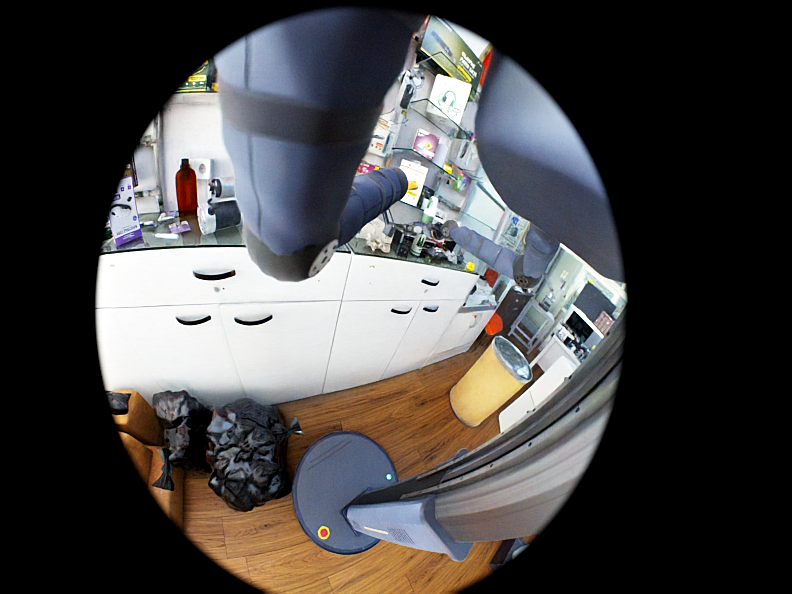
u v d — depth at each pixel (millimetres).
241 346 669
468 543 156
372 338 1025
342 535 496
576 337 2360
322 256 150
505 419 1327
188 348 572
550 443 99
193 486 536
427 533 186
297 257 131
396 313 944
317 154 65
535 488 90
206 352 624
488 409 1172
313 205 92
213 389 763
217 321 575
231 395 846
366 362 1162
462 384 1405
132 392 465
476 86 614
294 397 1080
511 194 132
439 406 1416
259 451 626
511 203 160
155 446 483
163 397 539
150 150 364
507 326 3215
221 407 647
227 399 852
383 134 669
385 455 806
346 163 77
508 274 446
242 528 510
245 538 481
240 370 741
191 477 561
